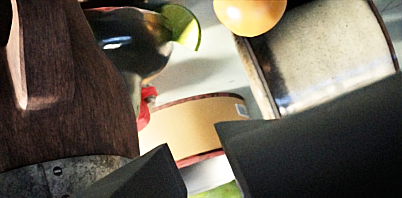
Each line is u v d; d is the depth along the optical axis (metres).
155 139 0.764
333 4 0.586
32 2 0.318
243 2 0.505
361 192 0.056
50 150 0.324
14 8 0.318
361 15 0.571
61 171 0.322
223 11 0.515
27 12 0.316
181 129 0.762
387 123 0.058
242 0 0.505
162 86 0.721
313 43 0.573
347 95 0.062
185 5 0.569
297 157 0.058
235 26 0.517
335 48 0.570
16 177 0.315
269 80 0.572
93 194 0.104
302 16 0.589
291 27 0.585
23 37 0.314
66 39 0.324
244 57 0.573
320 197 0.056
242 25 0.513
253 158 0.059
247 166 0.059
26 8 0.316
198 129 0.764
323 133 0.059
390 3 0.705
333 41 0.571
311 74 0.571
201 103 0.776
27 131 0.322
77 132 0.333
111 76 0.366
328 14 0.581
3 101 0.323
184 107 0.770
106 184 0.108
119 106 0.360
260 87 0.566
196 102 0.775
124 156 0.352
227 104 0.794
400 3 0.714
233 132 0.112
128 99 0.377
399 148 0.056
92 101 0.344
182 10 0.543
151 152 0.126
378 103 0.059
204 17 0.601
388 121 0.058
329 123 0.059
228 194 1.042
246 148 0.060
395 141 0.056
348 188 0.056
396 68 0.575
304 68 0.571
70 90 0.327
